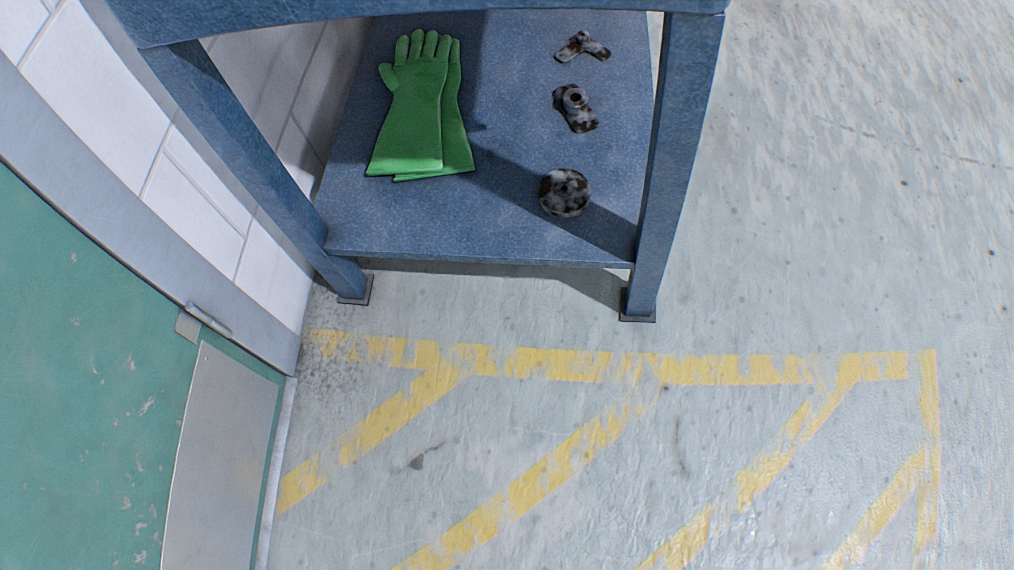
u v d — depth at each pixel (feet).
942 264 2.716
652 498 2.480
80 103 1.509
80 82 1.495
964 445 2.194
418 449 2.762
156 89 1.892
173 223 2.058
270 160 2.166
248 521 2.499
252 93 2.568
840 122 3.286
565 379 2.831
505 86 2.971
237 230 2.520
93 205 1.597
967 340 2.467
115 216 1.709
